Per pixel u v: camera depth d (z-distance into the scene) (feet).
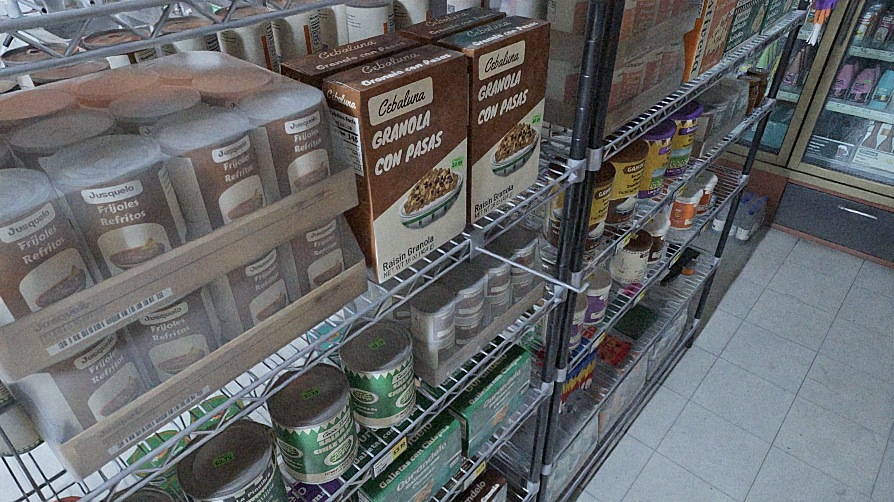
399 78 1.868
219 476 2.101
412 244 2.265
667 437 6.995
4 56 2.165
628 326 6.194
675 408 7.346
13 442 2.571
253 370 7.882
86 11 1.105
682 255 7.081
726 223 6.992
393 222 2.125
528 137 2.631
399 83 1.875
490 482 4.348
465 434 3.463
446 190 2.295
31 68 1.074
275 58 2.818
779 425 7.144
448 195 2.318
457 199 2.379
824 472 6.631
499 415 3.693
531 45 2.365
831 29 8.763
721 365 7.938
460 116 2.179
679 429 7.089
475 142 2.334
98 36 2.398
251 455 2.170
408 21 3.060
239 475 2.103
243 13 2.717
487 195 2.559
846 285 9.337
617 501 6.329
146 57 2.362
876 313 8.799
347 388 2.429
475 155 2.370
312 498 2.924
